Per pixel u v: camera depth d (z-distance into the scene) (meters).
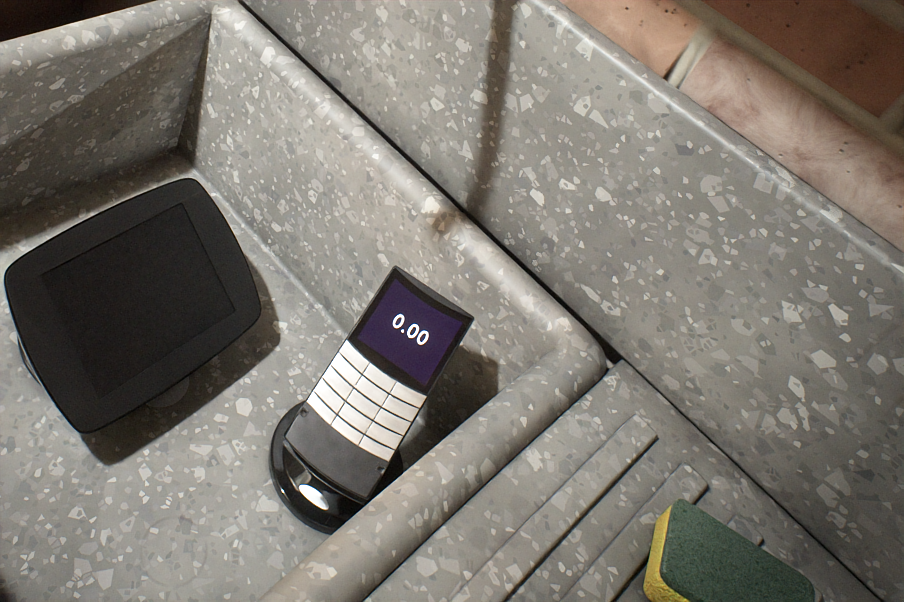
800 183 0.722
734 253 0.758
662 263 0.804
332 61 1.009
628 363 0.863
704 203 0.762
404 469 0.964
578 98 0.812
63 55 0.945
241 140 1.090
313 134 0.999
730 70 0.751
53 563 0.820
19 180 1.023
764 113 0.743
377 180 0.951
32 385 0.922
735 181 0.740
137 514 0.864
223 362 0.992
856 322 0.711
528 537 0.712
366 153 0.958
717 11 0.744
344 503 0.905
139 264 0.925
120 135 1.092
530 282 0.883
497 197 0.905
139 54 1.021
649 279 0.817
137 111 1.084
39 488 0.858
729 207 0.749
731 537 0.724
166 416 0.934
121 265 0.914
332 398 0.820
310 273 1.070
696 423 0.828
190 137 1.159
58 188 1.078
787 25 0.712
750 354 0.775
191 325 0.936
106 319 0.890
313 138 1.001
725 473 0.810
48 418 0.903
